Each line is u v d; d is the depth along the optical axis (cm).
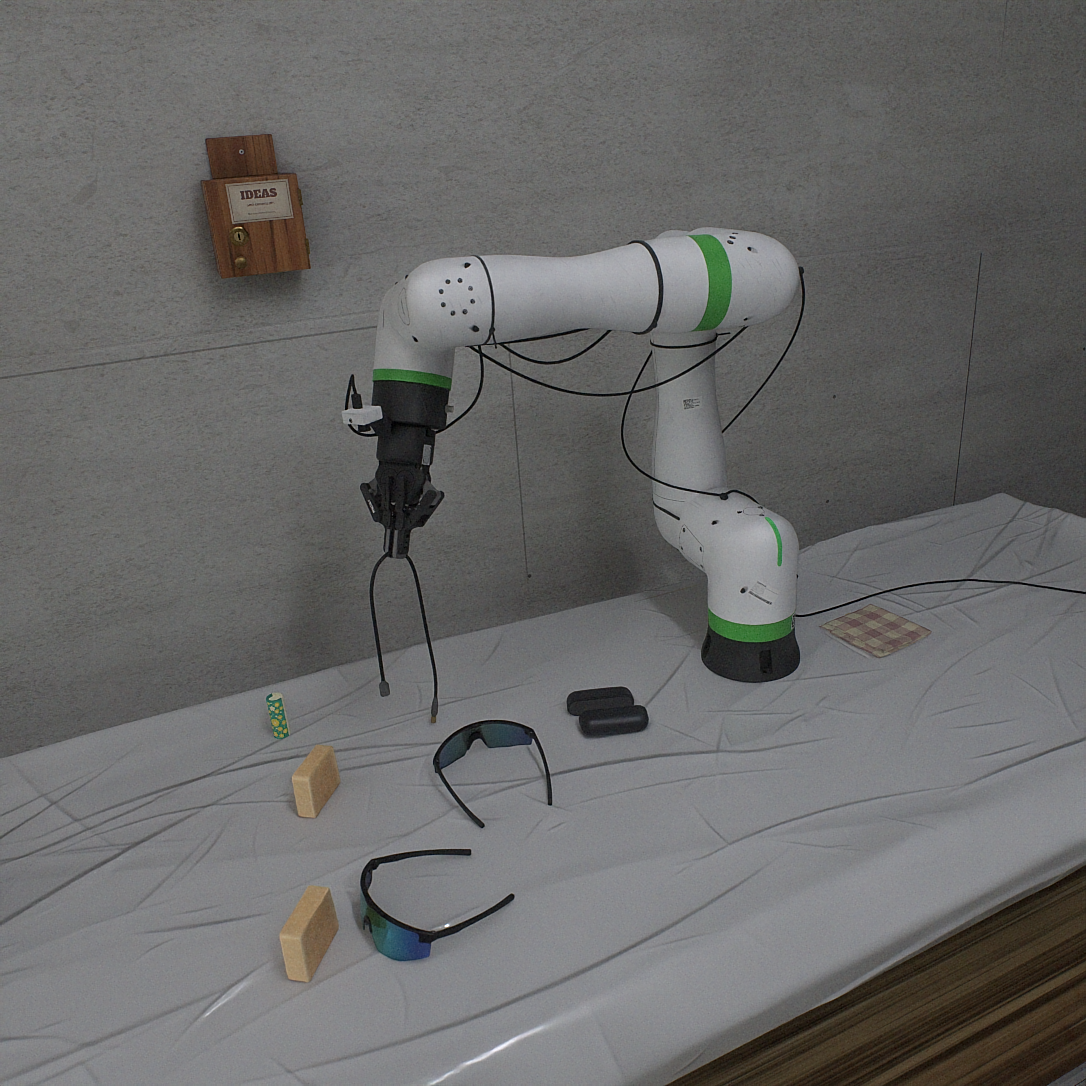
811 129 198.2
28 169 149.7
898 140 206.8
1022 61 211.5
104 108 150.7
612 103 180.8
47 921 107.7
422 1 162.4
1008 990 125.8
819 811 116.8
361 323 177.9
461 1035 89.9
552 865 111.4
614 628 163.1
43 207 152.3
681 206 193.5
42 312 157.6
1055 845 109.8
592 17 173.8
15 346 157.8
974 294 229.8
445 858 113.6
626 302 116.2
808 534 236.8
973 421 244.2
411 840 116.8
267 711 144.9
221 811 124.3
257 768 132.2
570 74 176.0
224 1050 90.7
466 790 125.2
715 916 101.0
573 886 107.9
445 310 107.3
